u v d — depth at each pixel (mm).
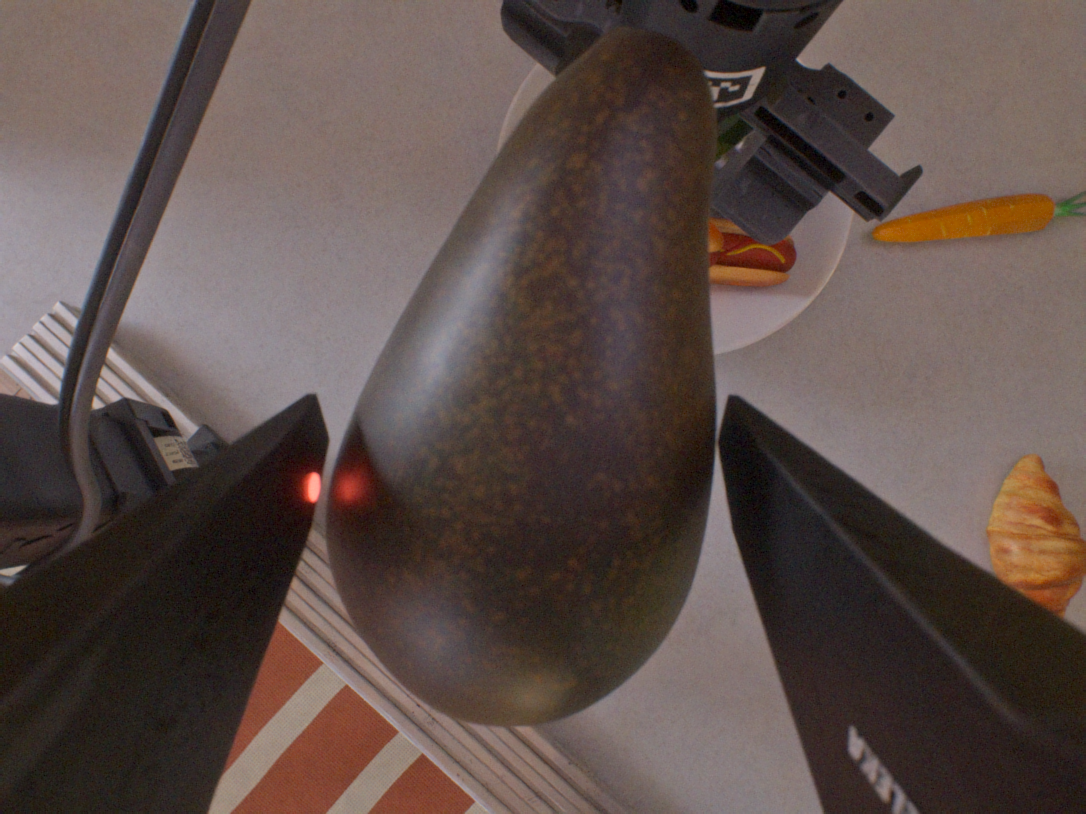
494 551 79
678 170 78
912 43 483
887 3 485
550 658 83
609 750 436
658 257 78
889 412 460
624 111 76
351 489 91
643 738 437
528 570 79
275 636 1232
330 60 467
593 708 437
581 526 79
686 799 435
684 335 81
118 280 148
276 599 86
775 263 421
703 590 446
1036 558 418
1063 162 480
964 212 443
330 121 464
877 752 62
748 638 445
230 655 76
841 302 466
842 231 427
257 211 457
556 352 77
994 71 483
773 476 79
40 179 454
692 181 79
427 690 94
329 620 417
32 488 192
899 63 481
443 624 83
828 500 70
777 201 218
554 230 77
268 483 81
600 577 81
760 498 83
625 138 76
